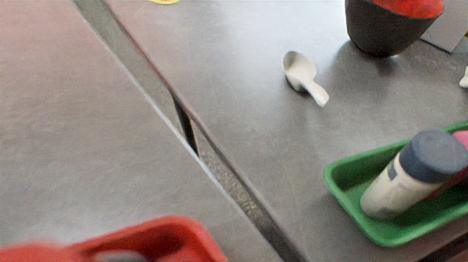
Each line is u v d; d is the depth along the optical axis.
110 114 0.255
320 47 0.370
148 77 1.142
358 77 0.365
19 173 0.216
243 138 0.280
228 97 0.297
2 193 0.208
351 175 0.274
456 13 0.389
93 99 0.257
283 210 0.259
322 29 0.387
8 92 0.240
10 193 0.209
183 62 0.301
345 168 0.258
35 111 0.239
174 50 0.305
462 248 0.399
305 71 0.334
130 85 0.273
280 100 0.314
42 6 0.285
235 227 0.241
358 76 0.365
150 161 0.246
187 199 0.241
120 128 0.252
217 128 0.278
